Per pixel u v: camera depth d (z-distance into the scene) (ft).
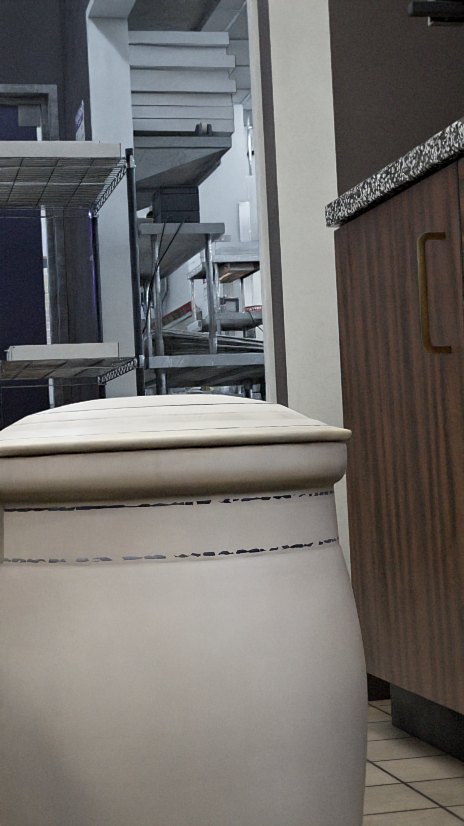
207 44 18.736
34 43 20.615
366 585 8.178
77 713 4.005
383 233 7.639
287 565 4.176
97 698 3.991
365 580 8.192
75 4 18.999
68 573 4.082
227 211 36.293
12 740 4.123
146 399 4.320
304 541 4.252
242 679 4.021
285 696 4.079
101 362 14.964
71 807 4.024
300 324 9.353
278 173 9.358
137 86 18.347
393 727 8.426
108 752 3.980
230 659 4.017
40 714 4.057
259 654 4.053
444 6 8.085
